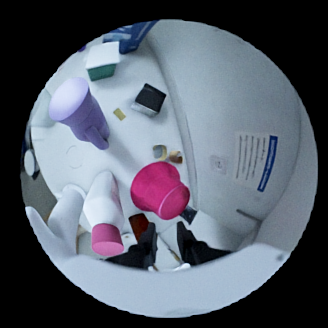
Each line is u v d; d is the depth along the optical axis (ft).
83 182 0.731
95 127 0.317
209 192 1.545
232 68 0.294
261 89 0.233
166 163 1.359
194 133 1.210
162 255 1.302
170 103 1.140
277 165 0.414
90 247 1.305
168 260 1.174
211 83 0.586
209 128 0.969
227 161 0.950
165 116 1.162
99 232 0.250
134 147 1.040
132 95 0.808
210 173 1.325
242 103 0.486
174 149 1.412
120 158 0.970
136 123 0.966
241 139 0.688
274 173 0.464
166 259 1.202
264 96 0.254
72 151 0.580
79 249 1.049
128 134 0.951
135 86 0.775
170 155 1.362
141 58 0.576
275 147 0.383
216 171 1.165
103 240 0.221
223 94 0.580
